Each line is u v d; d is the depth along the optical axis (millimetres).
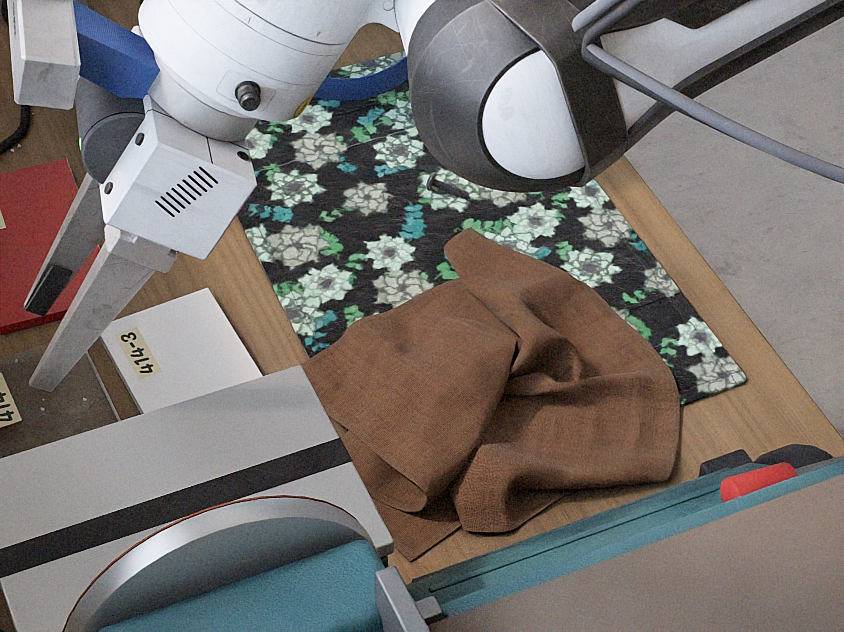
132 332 1220
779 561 815
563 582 806
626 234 1298
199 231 849
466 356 1171
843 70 1726
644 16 739
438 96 751
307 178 1334
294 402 922
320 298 1251
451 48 741
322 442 904
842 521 830
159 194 831
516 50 731
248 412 917
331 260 1276
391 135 1368
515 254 1269
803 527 828
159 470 891
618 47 741
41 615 833
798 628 791
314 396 925
